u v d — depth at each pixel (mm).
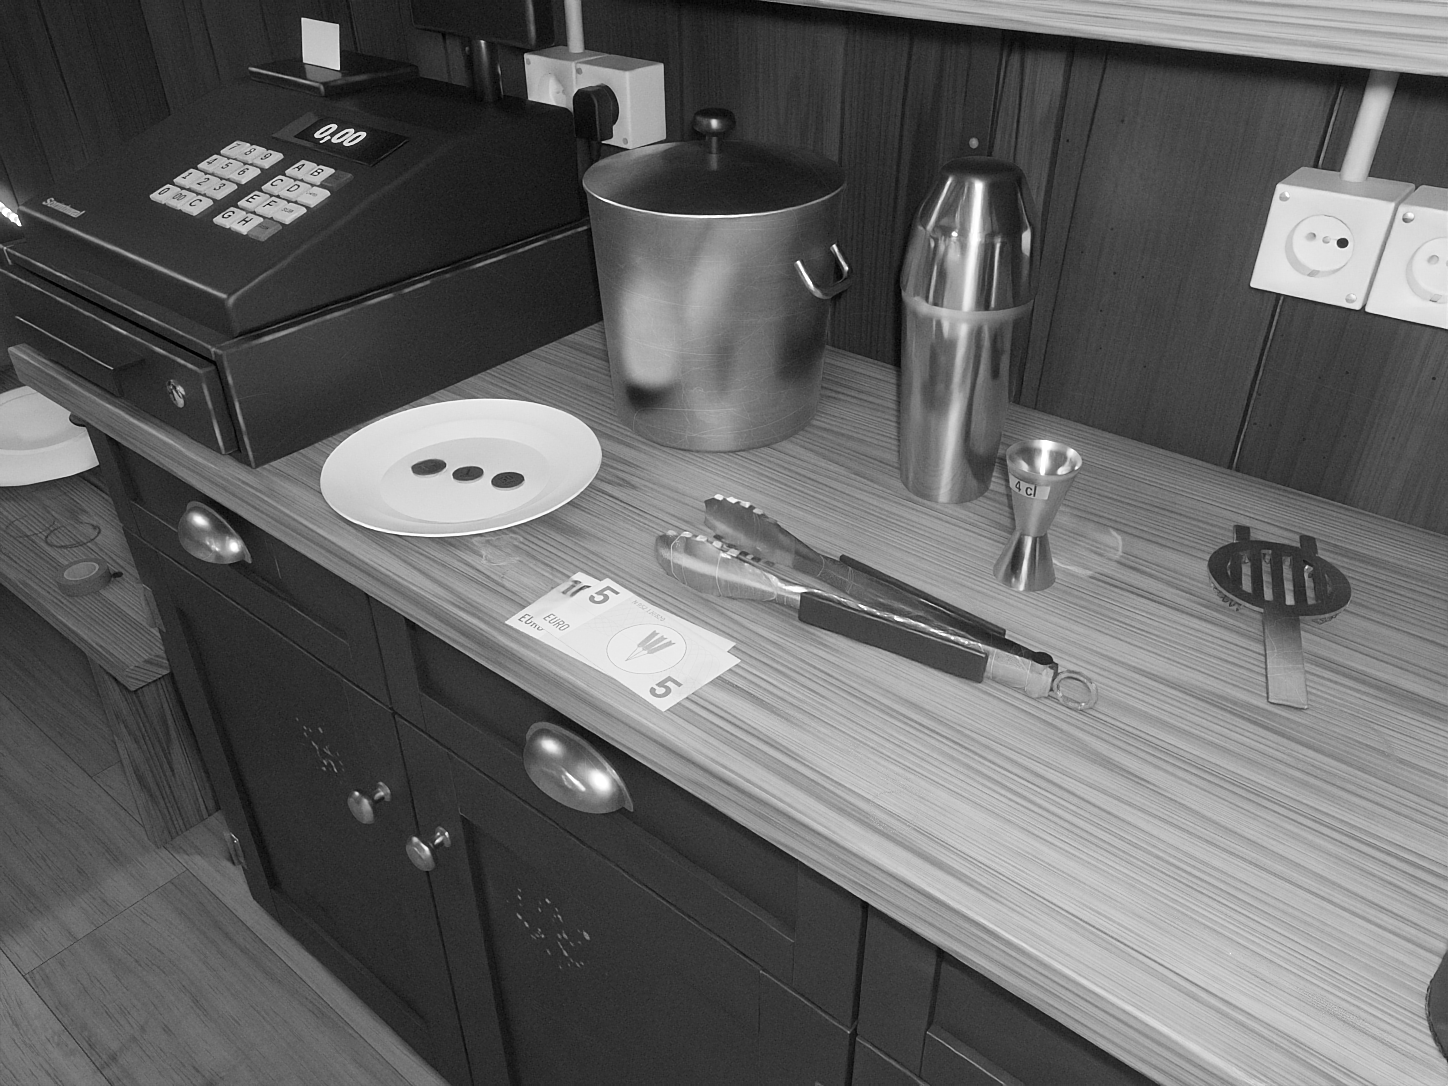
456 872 1009
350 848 1194
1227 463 874
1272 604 690
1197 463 858
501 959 1052
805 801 575
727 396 845
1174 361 866
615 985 914
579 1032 1006
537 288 1015
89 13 1711
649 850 767
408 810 1020
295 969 1545
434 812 982
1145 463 859
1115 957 498
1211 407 863
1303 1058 459
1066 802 574
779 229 778
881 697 641
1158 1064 480
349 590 897
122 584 1517
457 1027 1194
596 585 730
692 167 805
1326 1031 469
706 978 793
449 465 851
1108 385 909
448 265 952
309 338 856
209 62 1558
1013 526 787
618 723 643
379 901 1208
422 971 1190
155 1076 1421
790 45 963
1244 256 802
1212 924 513
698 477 847
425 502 807
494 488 822
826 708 633
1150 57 785
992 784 584
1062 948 502
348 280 878
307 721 1112
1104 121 823
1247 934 508
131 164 998
